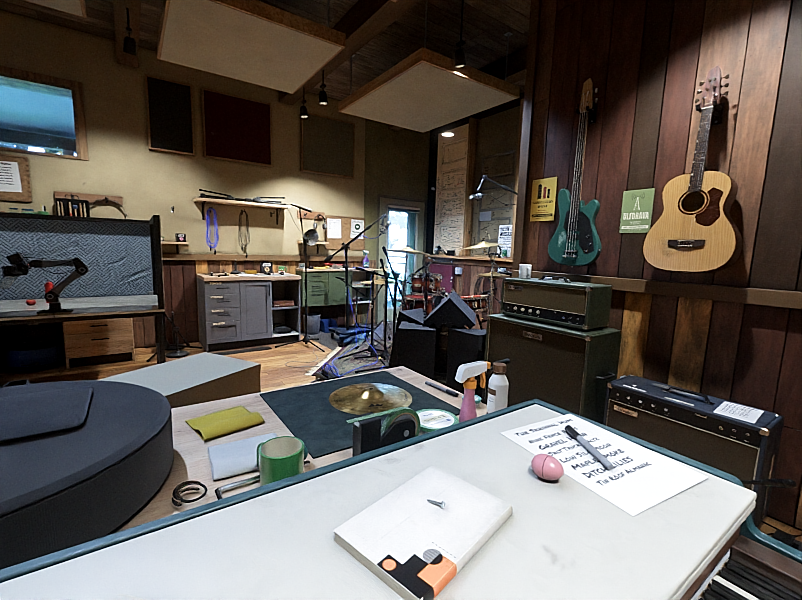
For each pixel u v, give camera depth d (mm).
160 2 3341
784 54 1754
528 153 2841
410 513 529
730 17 1886
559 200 2571
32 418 671
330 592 421
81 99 3902
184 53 3204
